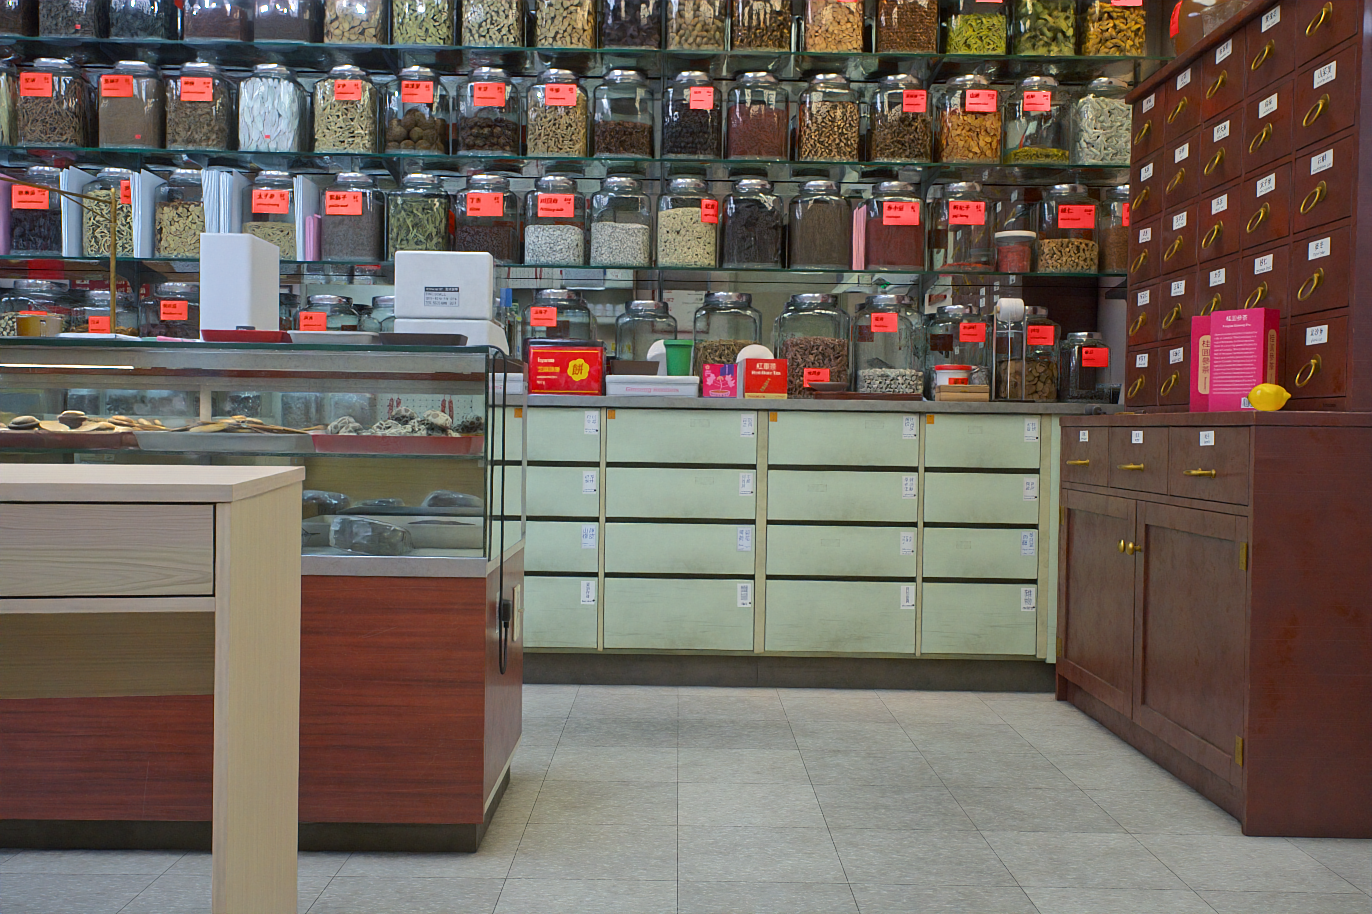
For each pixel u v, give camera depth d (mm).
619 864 2282
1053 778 2900
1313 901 2166
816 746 3153
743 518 3800
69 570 1274
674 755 3044
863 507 3800
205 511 1294
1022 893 2173
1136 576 3116
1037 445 3797
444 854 2322
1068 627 3672
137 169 4291
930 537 3801
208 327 2604
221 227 4004
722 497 3798
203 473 1544
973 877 2247
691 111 4043
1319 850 2433
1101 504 3380
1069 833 2504
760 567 3803
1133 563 3137
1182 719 2843
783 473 3797
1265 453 2492
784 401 3777
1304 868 2330
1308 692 2502
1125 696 3180
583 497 3797
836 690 3836
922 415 3795
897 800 2705
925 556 3802
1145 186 3608
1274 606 2498
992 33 4045
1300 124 2715
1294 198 2739
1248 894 2192
